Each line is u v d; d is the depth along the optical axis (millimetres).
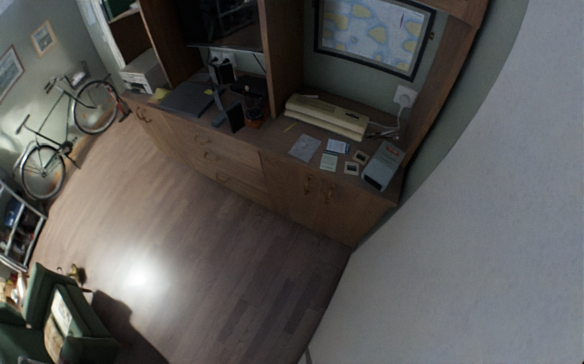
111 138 1939
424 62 602
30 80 827
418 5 441
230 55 992
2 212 693
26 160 964
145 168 1669
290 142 782
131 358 818
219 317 1064
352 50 715
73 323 553
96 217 1401
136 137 1899
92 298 1010
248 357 934
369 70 756
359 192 689
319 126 807
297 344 980
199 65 1113
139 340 912
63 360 283
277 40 602
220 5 651
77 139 1704
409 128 727
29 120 1004
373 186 660
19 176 993
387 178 607
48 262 1080
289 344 981
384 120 840
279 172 898
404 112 821
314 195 910
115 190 1552
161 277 1179
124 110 2213
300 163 730
